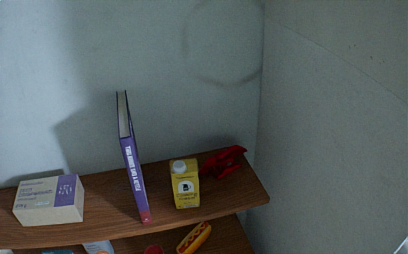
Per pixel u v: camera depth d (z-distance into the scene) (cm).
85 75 61.5
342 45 40.8
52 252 77.4
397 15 27.3
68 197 60.7
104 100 66.4
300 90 57.3
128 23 57.9
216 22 63.3
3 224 59.1
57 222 60.9
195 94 72.6
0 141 62.8
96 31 56.7
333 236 51.3
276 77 66.6
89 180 74.6
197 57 67.1
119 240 91.3
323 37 45.3
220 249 87.9
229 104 77.2
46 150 68.9
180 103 72.9
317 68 49.6
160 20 59.6
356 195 43.3
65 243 57.9
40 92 60.0
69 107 64.5
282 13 56.7
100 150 73.9
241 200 67.6
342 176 47.2
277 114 69.9
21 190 61.7
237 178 73.9
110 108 68.1
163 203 67.8
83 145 71.5
